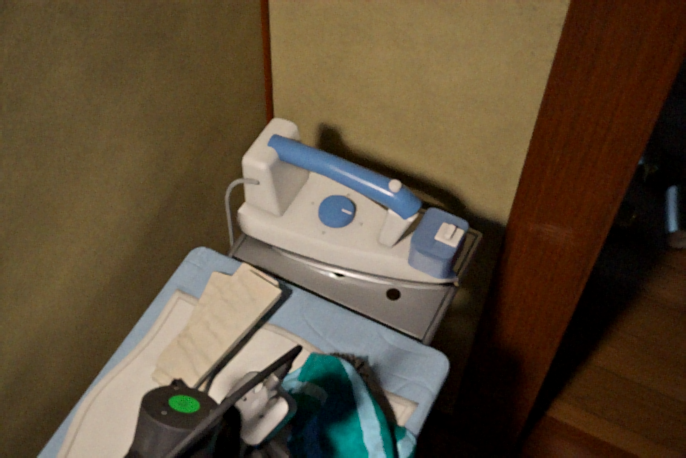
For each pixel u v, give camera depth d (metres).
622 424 1.837
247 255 1.130
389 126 1.244
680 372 1.909
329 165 1.038
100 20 0.870
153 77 1.001
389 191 1.021
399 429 0.969
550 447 1.804
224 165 1.270
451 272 1.089
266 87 1.292
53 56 0.826
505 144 1.167
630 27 0.947
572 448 1.804
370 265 1.094
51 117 0.859
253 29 1.186
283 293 1.079
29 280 0.932
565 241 1.236
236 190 1.346
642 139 1.047
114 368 1.015
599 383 1.889
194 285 1.082
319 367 0.936
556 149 1.121
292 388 1.000
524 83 1.079
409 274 1.092
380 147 1.285
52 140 0.874
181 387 0.727
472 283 1.421
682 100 2.370
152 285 1.207
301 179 1.131
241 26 1.151
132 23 0.922
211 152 1.215
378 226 1.107
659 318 1.984
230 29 1.126
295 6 1.161
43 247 0.932
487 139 1.175
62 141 0.890
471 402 1.680
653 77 0.979
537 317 1.393
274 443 0.807
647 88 0.993
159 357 0.988
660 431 1.830
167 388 0.721
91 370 1.140
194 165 1.182
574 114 1.067
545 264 1.292
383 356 1.034
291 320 1.058
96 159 0.960
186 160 1.155
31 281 0.937
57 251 0.960
